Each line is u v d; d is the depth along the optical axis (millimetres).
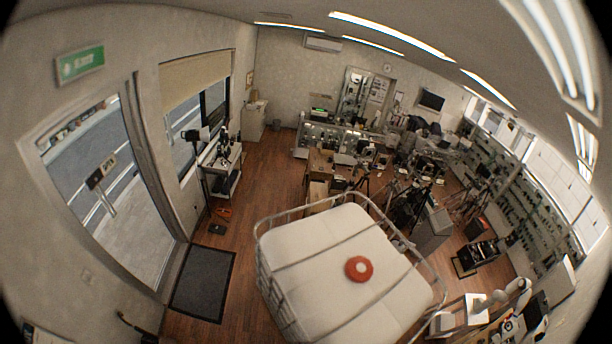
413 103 4491
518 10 128
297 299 918
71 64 311
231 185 2780
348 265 1055
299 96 4556
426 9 477
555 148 1067
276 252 1126
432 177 2403
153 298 1183
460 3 287
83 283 413
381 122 4948
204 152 2430
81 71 390
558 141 677
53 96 274
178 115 5121
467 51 714
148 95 1052
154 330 972
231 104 3224
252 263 2067
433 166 2247
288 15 1559
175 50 1204
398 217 2715
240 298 1678
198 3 984
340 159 3974
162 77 1221
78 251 450
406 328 753
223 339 1247
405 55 2781
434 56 1514
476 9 258
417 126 4513
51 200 332
